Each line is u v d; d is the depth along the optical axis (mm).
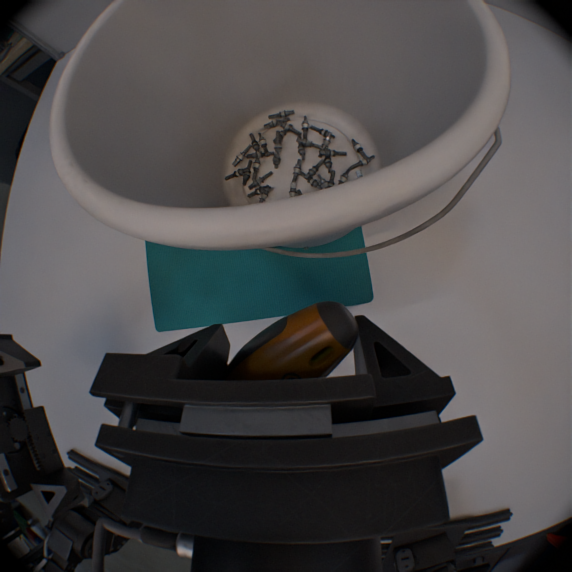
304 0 184
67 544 211
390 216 356
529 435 305
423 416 66
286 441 60
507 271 325
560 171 301
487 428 323
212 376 108
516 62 307
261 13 204
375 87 260
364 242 359
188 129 285
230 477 57
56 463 152
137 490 53
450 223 342
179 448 60
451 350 339
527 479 298
